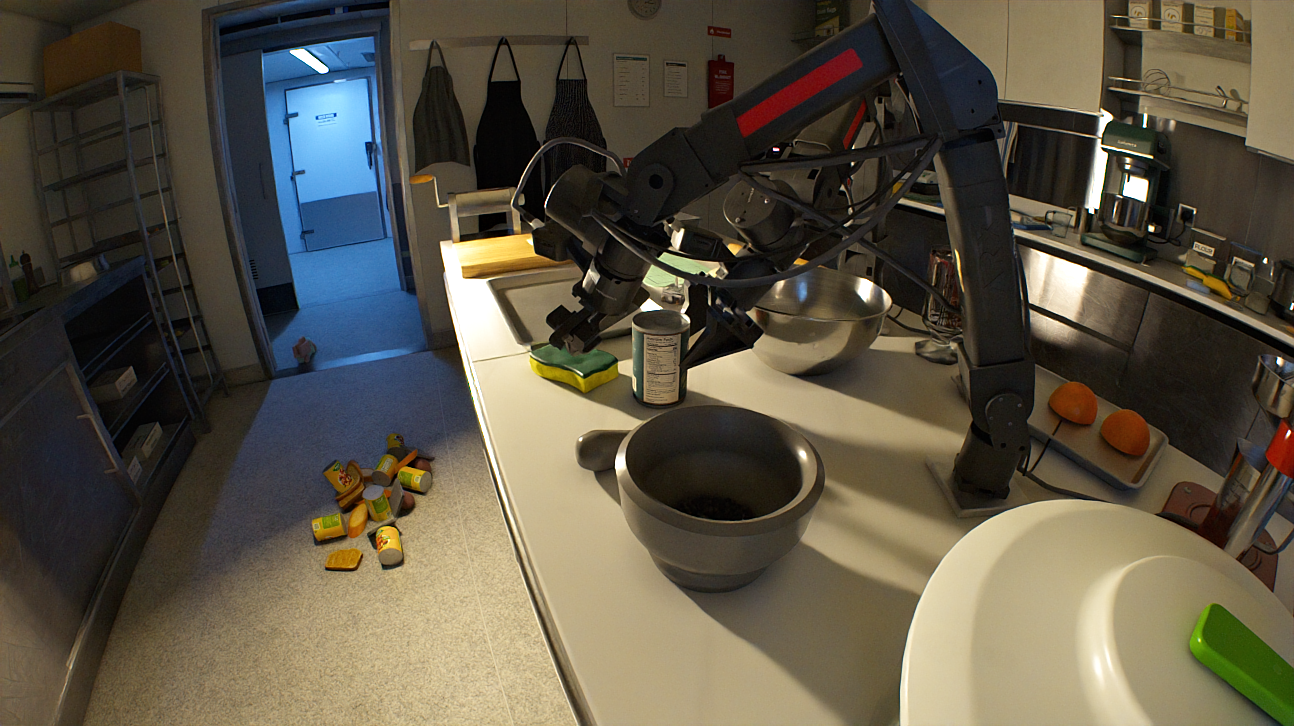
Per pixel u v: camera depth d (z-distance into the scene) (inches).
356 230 215.26
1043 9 51.54
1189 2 34.14
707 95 108.78
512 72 90.76
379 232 220.38
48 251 49.93
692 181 15.77
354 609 45.83
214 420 78.10
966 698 4.66
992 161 11.80
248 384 91.69
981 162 11.96
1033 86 58.45
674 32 99.43
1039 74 56.71
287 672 36.98
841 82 12.78
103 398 52.92
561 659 13.89
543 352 26.37
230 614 41.65
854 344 22.76
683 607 13.19
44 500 29.64
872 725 9.21
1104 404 20.23
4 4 25.33
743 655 11.59
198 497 58.42
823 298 29.77
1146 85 43.93
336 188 203.64
